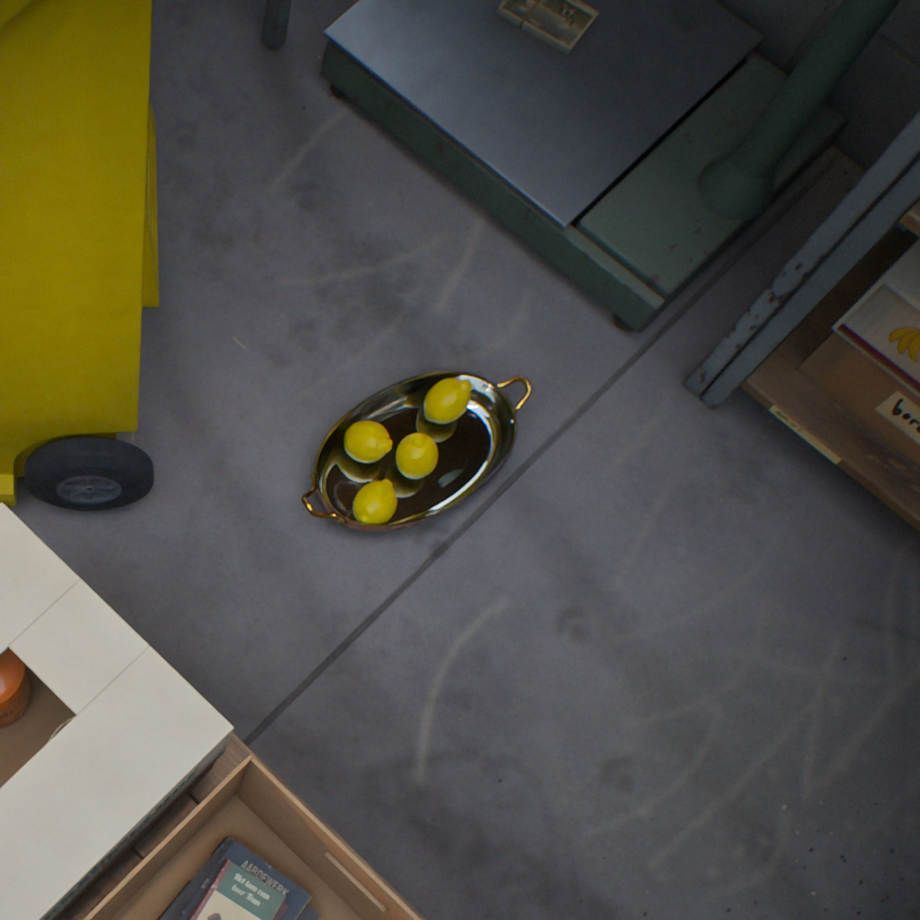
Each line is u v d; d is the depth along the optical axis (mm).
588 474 1905
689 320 1970
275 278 1999
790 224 2012
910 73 1866
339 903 1565
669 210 1890
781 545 1871
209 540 1885
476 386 1907
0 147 1139
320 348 1966
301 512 1895
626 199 1896
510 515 1889
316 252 2010
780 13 1952
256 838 1588
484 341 1965
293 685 1825
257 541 1884
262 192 2041
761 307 1708
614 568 1865
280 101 2085
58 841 1355
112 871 1586
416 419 1930
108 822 1360
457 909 1739
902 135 1381
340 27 1972
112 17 991
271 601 1859
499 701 1815
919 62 1846
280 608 1856
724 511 1886
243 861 1533
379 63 1953
